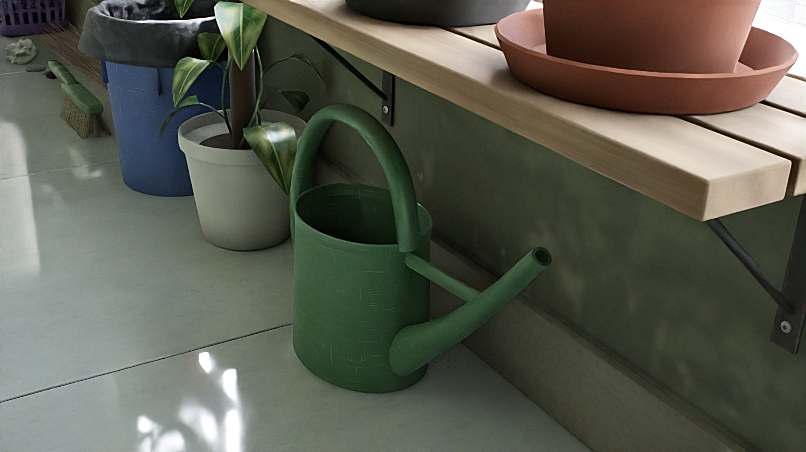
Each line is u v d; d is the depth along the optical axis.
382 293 0.899
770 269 0.672
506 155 0.916
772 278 0.672
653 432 0.797
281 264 1.200
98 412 0.904
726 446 0.729
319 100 1.251
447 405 0.933
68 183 1.420
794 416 0.679
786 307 0.648
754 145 0.494
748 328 0.700
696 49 0.533
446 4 0.699
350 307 0.909
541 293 0.912
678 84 0.510
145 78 1.298
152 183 1.377
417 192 1.077
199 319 1.069
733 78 0.511
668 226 0.749
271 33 1.342
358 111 0.908
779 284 0.668
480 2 0.703
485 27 0.719
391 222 1.013
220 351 1.009
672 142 0.487
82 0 2.218
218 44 1.266
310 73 1.258
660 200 0.467
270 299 1.116
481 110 0.583
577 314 0.870
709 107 0.527
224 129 1.285
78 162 1.501
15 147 1.553
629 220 0.786
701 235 0.721
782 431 0.691
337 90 1.200
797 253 0.643
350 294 0.904
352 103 1.172
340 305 0.913
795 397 0.675
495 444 0.879
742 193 0.456
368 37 0.687
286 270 1.185
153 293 1.120
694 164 0.458
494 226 0.958
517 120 0.554
